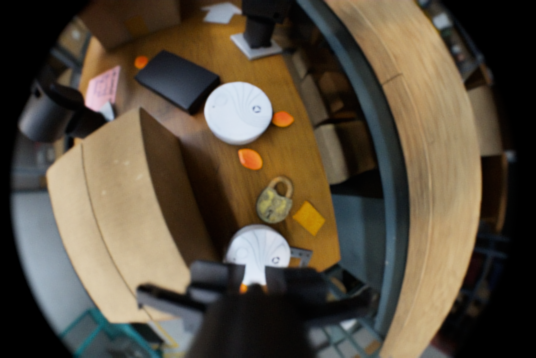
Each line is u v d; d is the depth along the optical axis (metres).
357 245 0.564
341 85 0.651
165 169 0.129
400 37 0.082
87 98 0.135
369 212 0.461
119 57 0.148
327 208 0.259
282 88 0.236
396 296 0.222
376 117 0.212
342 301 0.071
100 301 0.073
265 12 0.121
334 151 0.688
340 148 0.698
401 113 0.139
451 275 0.088
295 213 0.243
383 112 0.193
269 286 0.111
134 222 0.092
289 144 0.239
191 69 0.174
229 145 0.216
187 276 0.103
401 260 0.216
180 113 0.196
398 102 0.136
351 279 0.976
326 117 0.746
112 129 0.083
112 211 0.086
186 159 0.201
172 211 0.119
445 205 0.107
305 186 0.247
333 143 0.686
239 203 0.221
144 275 0.092
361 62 0.182
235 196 0.220
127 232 0.090
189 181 0.203
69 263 0.469
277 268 0.098
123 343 0.436
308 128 0.248
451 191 0.096
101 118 0.133
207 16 0.189
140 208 0.094
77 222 0.072
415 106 0.115
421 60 0.077
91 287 0.071
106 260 0.081
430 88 0.085
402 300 0.176
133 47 0.155
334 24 0.176
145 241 0.094
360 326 0.662
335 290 0.578
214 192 0.212
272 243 0.198
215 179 0.212
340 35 0.183
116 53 0.143
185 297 0.066
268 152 0.231
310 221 0.244
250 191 0.225
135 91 0.170
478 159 0.055
